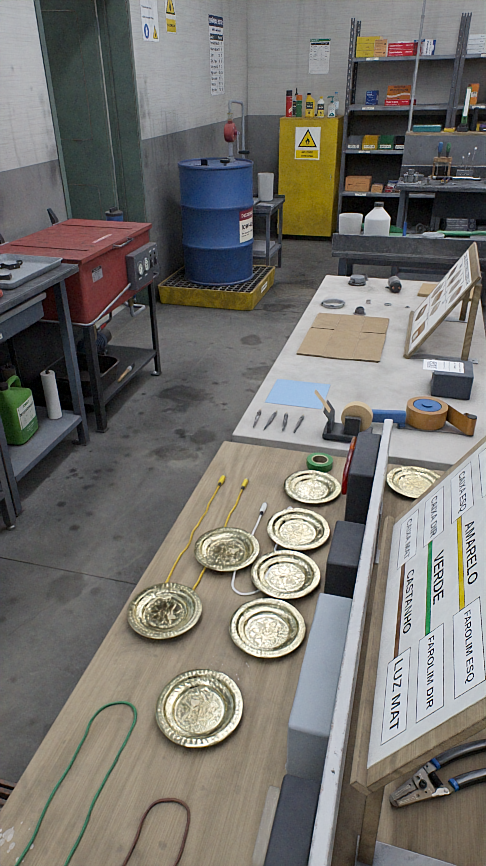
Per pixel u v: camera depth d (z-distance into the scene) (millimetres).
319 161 6487
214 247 4846
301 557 1197
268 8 6366
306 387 1924
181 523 1315
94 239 3129
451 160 4647
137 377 3856
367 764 667
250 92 6771
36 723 1810
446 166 4749
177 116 5061
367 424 1618
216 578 1171
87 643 2056
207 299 4954
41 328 3585
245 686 966
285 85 6648
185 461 3011
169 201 5115
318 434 1674
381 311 2528
